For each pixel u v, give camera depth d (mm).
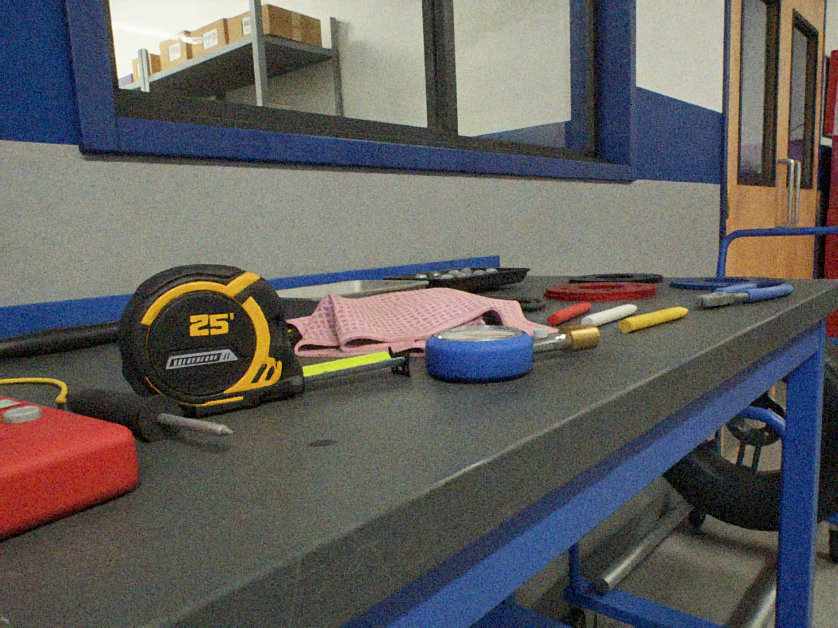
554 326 619
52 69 687
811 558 950
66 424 256
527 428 313
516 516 337
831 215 3513
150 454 302
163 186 786
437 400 372
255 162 879
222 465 282
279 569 197
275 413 361
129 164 754
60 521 233
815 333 876
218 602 182
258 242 891
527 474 301
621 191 1721
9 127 661
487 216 1281
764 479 1696
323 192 970
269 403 384
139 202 765
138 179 763
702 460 1778
